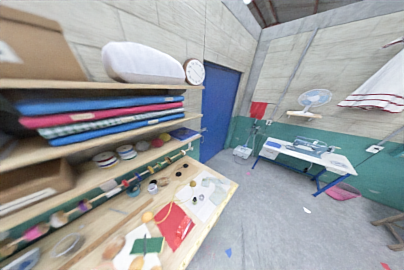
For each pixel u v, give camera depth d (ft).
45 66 0.862
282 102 5.189
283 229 3.685
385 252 3.200
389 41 3.009
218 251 3.163
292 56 4.307
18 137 1.304
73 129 1.136
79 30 1.297
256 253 3.137
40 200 1.223
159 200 2.541
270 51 4.652
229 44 3.413
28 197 1.142
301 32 3.902
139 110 1.551
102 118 1.358
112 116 1.365
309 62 4.097
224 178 3.186
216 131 6.055
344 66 3.649
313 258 3.062
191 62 2.530
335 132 4.497
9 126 1.229
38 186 1.150
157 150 2.289
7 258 1.704
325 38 3.640
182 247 1.800
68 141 1.150
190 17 2.181
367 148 4.123
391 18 2.863
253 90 5.761
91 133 1.275
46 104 0.961
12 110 1.128
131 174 2.778
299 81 4.498
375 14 2.967
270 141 5.718
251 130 6.614
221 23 2.823
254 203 4.504
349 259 3.056
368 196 4.737
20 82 0.770
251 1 8.005
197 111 3.682
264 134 6.453
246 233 3.567
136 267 1.489
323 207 4.396
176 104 2.020
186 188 2.852
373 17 3.005
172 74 1.797
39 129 1.006
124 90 1.889
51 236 1.904
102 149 2.033
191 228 2.043
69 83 0.933
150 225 2.079
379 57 3.200
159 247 1.720
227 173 6.066
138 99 1.497
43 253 1.710
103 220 2.144
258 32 4.416
